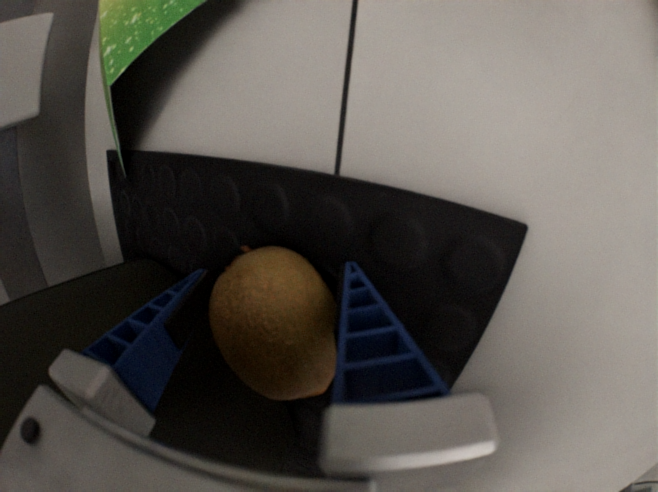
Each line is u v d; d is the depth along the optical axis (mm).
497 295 76
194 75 105
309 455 185
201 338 130
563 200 60
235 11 83
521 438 92
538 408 83
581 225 59
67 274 377
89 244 421
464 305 83
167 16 67
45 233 314
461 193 76
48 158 283
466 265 78
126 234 192
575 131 51
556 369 75
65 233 360
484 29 52
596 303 61
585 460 73
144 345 60
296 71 84
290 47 81
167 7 66
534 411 85
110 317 104
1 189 145
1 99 86
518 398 87
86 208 397
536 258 70
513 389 87
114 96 150
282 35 80
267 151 102
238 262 83
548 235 66
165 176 133
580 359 69
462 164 72
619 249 53
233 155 110
